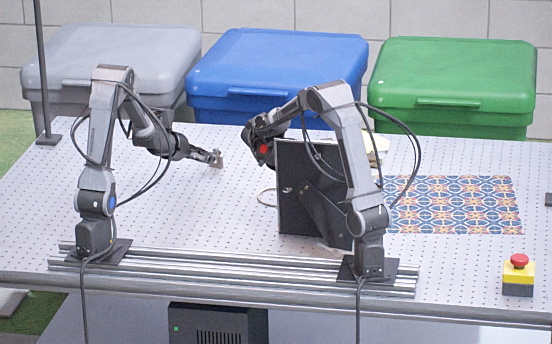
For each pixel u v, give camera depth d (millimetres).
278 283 3145
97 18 6110
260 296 3153
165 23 6055
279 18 5940
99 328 4108
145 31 4514
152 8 6040
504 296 3091
